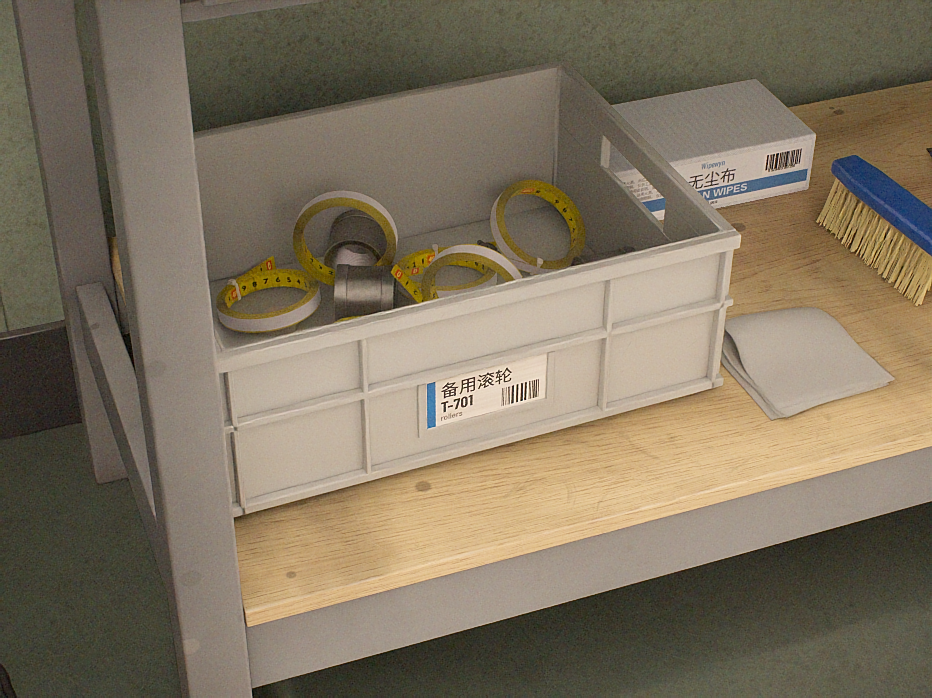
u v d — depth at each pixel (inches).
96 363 56.39
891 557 60.52
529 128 58.05
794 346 53.49
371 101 55.11
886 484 52.17
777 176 61.12
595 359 49.81
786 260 58.37
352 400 46.57
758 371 52.83
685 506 48.87
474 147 57.59
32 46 52.55
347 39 61.45
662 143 60.04
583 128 56.43
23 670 56.06
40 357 63.95
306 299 53.57
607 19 65.00
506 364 48.43
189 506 42.01
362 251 57.78
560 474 49.39
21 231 61.14
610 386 50.69
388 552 46.76
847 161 59.12
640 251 48.13
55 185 55.59
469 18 62.78
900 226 56.36
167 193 36.69
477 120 57.00
